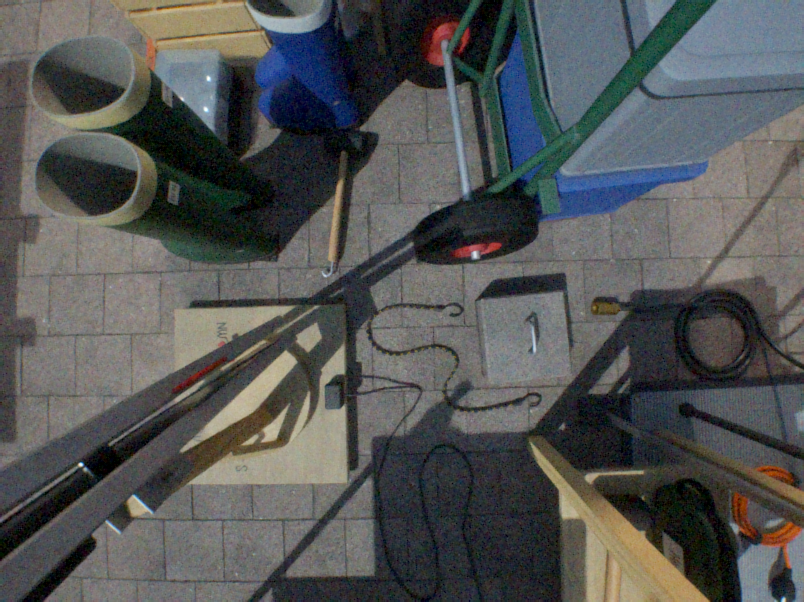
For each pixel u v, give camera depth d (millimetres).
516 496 683
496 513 682
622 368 694
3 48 725
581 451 687
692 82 254
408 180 711
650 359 695
